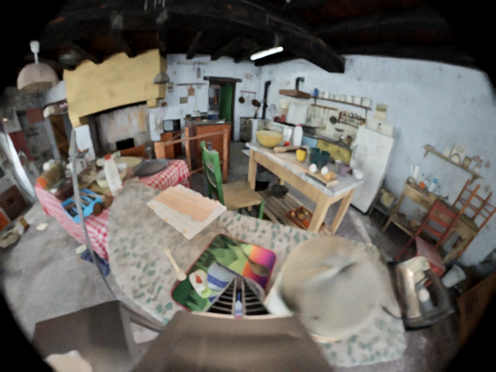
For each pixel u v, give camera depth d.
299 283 0.118
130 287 0.249
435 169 1.048
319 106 2.649
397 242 1.420
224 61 3.261
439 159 0.965
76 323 0.149
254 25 0.992
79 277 0.711
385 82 1.337
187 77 3.088
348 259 0.127
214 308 0.086
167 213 0.501
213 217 0.511
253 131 3.579
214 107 7.475
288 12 0.914
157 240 0.395
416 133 1.201
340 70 1.831
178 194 0.605
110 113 2.762
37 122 1.157
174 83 3.013
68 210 0.476
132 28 0.644
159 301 0.244
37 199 1.250
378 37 0.885
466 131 0.528
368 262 0.132
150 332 0.612
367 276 0.115
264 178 2.037
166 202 0.551
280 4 0.874
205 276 0.296
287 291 0.116
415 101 1.046
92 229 0.453
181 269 0.304
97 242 0.502
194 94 3.433
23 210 0.916
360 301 0.094
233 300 0.100
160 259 0.342
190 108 3.628
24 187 0.958
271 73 3.572
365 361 0.124
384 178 1.796
